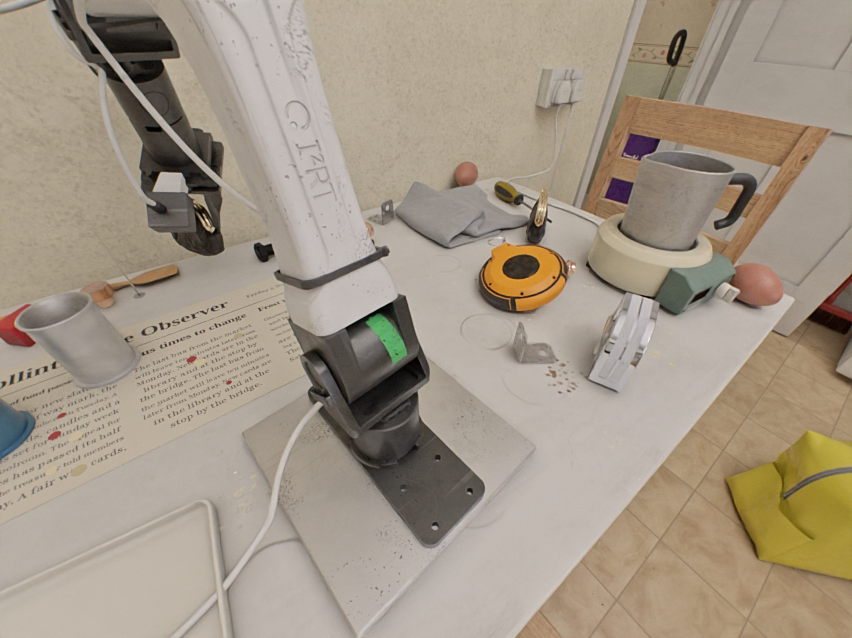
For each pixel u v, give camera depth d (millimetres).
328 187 185
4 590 230
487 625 237
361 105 642
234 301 501
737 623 809
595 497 305
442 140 794
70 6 248
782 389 1357
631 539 944
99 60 300
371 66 614
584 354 438
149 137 374
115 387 380
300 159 171
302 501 282
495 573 260
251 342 439
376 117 672
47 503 288
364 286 216
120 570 251
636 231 508
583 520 290
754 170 1458
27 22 371
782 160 669
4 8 236
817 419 1253
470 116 803
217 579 240
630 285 519
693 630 799
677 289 477
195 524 276
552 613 820
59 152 442
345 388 222
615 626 803
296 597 246
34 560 257
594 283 560
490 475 303
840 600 843
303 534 264
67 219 483
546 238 674
